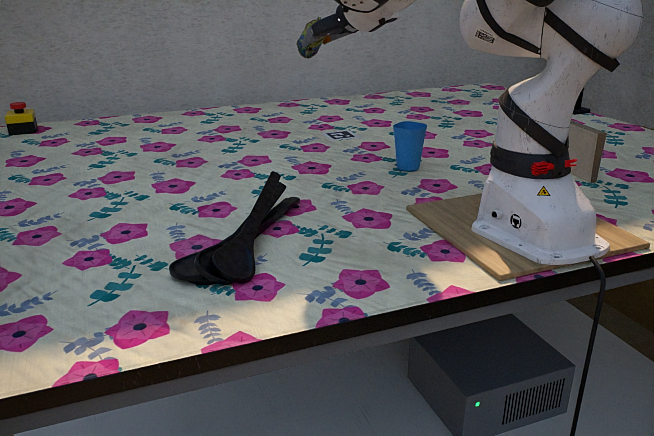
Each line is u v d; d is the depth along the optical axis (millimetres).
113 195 1174
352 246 952
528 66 2428
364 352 1743
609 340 1786
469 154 1402
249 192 1182
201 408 1529
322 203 1124
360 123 1683
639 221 1033
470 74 2338
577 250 888
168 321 757
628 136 1533
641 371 1650
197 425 1473
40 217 1074
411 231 1003
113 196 1169
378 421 1480
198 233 1004
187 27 1881
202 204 1125
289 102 1947
